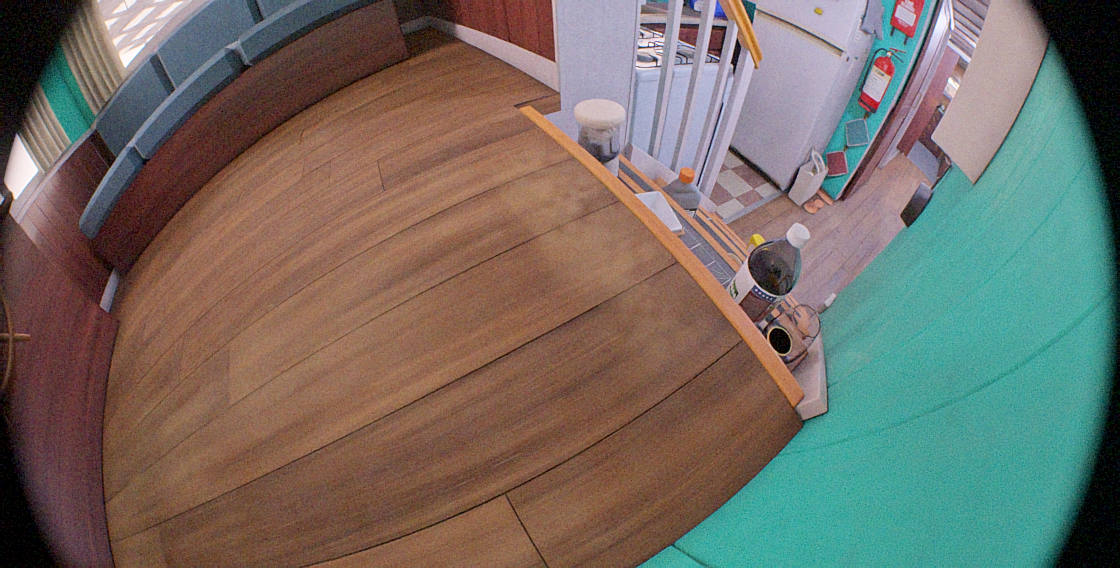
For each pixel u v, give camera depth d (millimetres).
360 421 301
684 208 777
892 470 91
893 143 1774
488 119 580
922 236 372
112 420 244
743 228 1640
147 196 514
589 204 436
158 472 223
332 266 412
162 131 426
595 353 331
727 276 588
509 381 320
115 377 311
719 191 1797
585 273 380
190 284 440
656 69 800
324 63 745
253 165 670
